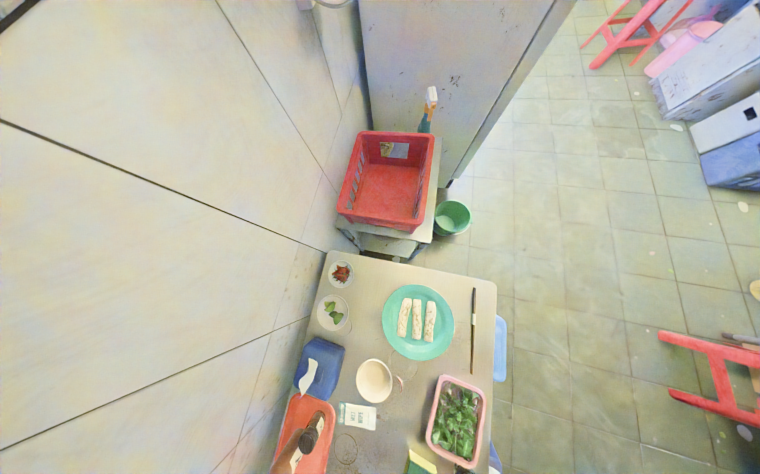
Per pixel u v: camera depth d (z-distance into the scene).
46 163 0.117
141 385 0.188
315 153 0.461
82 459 0.153
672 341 0.812
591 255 1.010
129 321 0.171
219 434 0.303
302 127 0.388
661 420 0.772
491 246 1.119
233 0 0.210
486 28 0.455
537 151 1.252
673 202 1.016
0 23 0.097
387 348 0.481
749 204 0.950
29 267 0.117
